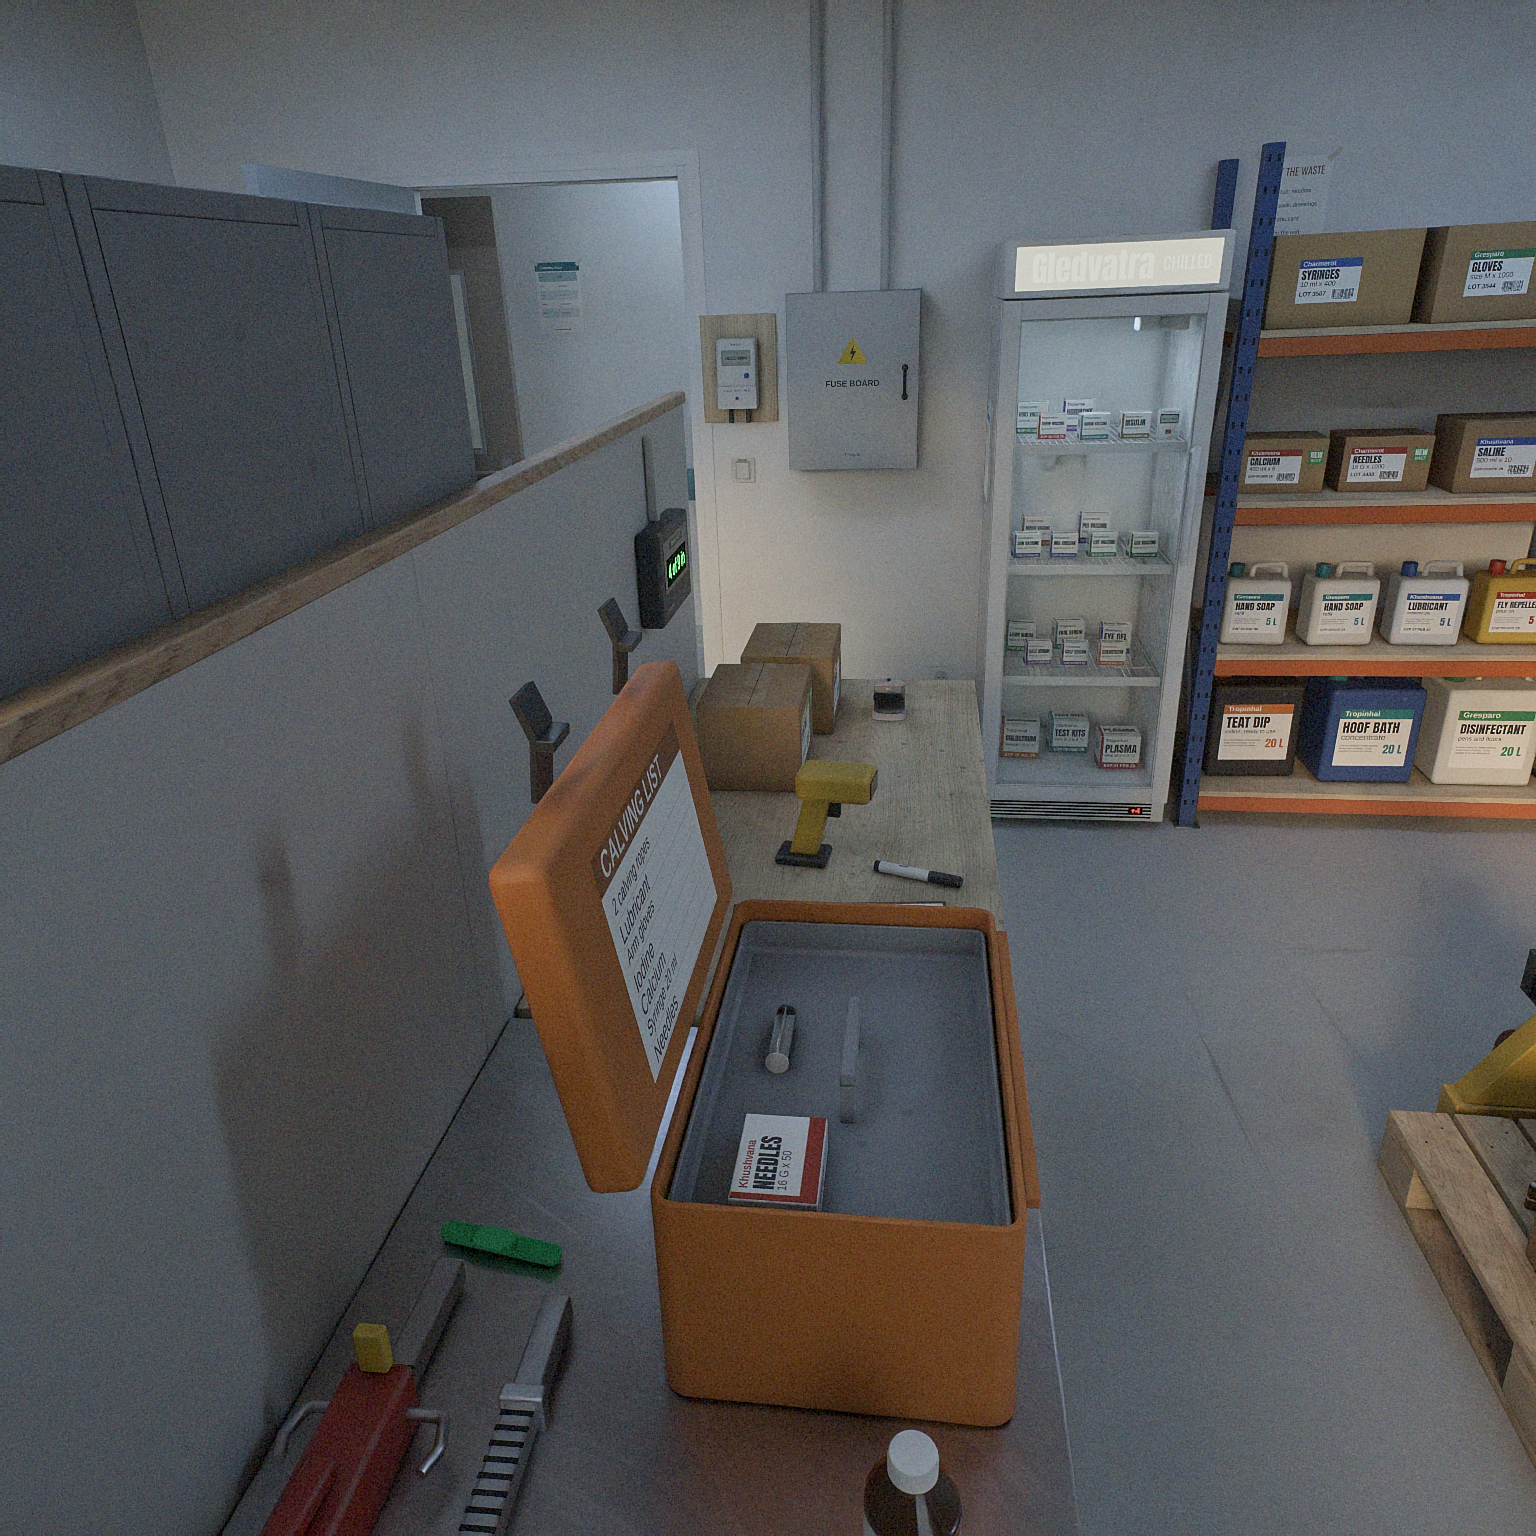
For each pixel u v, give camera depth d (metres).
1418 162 3.522
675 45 3.651
